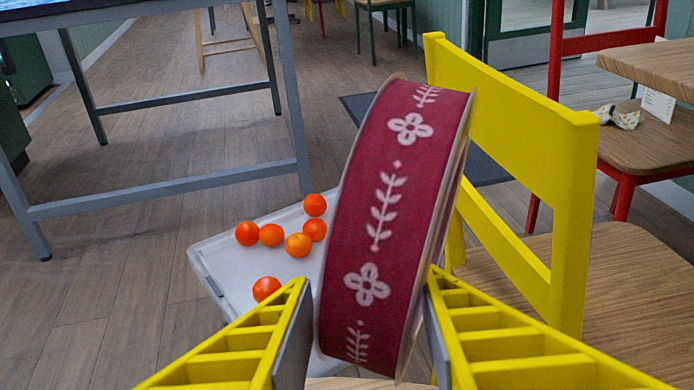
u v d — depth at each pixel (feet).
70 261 5.980
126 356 4.533
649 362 2.187
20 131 8.522
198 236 6.203
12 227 6.855
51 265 5.942
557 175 1.384
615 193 5.638
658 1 4.522
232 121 9.719
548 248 2.970
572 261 1.480
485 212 2.105
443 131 0.431
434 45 2.219
